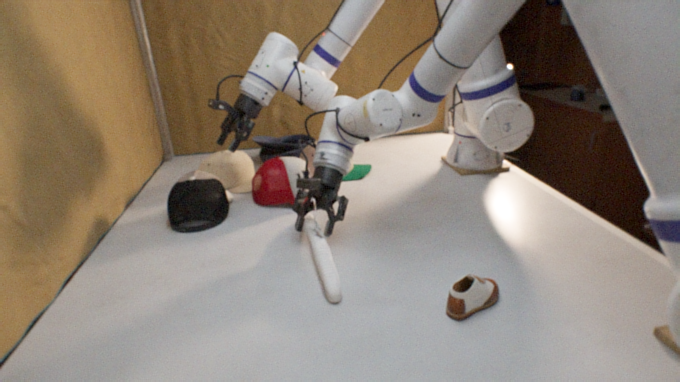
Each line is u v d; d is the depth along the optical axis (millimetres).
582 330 690
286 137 1690
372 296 803
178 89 1647
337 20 1212
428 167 1460
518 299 772
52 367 676
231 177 1336
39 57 894
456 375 618
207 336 724
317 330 723
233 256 969
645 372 605
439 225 1057
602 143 2121
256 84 1108
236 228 1102
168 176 1518
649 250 905
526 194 1204
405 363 644
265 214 1173
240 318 764
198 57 1615
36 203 835
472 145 1355
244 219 1150
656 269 835
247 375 639
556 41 2982
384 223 1083
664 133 424
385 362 648
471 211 1121
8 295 724
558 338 676
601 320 709
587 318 715
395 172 1431
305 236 1041
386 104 871
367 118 858
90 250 1019
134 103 1432
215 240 1046
